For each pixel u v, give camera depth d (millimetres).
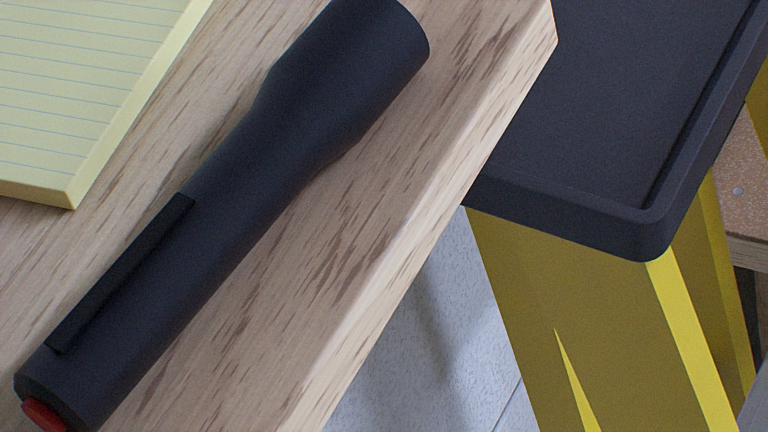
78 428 379
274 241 419
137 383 391
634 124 757
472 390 986
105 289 385
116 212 438
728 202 1260
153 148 451
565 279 776
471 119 432
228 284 413
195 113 456
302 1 478
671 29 791
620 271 749
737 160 1285
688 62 777
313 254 413
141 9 479
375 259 407
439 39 454
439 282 910
